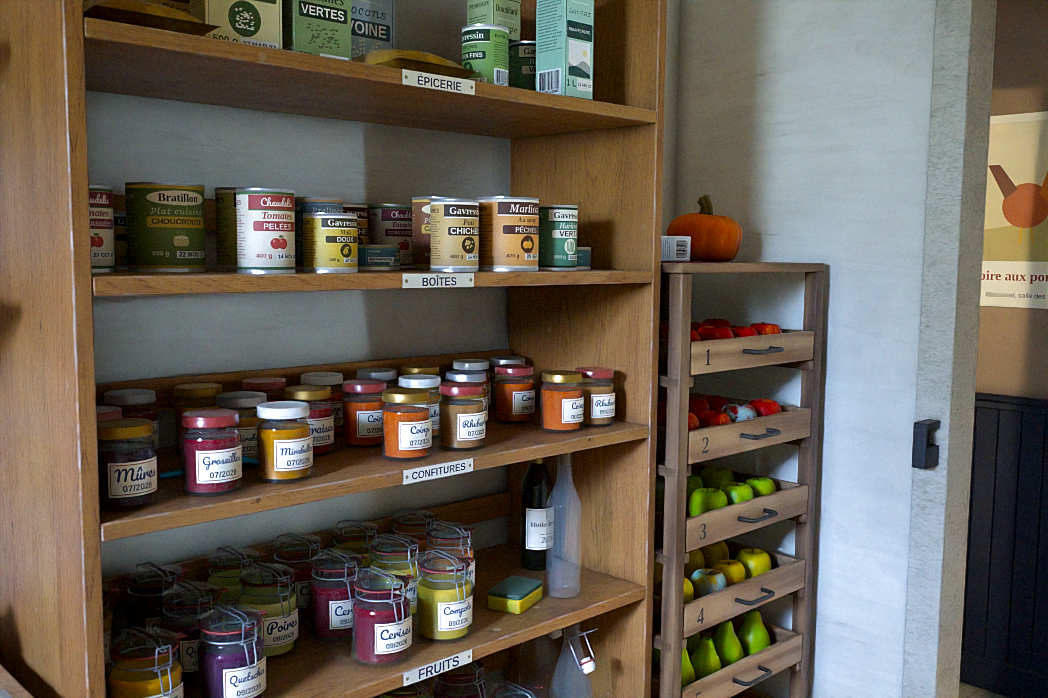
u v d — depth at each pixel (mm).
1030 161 3065
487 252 1593
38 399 1187
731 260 2315
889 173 2026
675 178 2418
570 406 1705
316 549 1652
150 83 1372
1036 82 3040
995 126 3134
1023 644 3149
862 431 2103
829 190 2124
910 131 1989
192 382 1574
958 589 2055
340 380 1667
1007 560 3169
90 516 1116
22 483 1251
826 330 2150
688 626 1859
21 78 1161
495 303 2043
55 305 1125
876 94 2035
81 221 1084
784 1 2174
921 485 2009
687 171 2390
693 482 2124
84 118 1078
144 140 1518
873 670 2119
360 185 1794
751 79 2246
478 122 1758
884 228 2040
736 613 1968
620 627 1879
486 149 1994
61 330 1116
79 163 1078
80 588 1122
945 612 2019
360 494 1847
